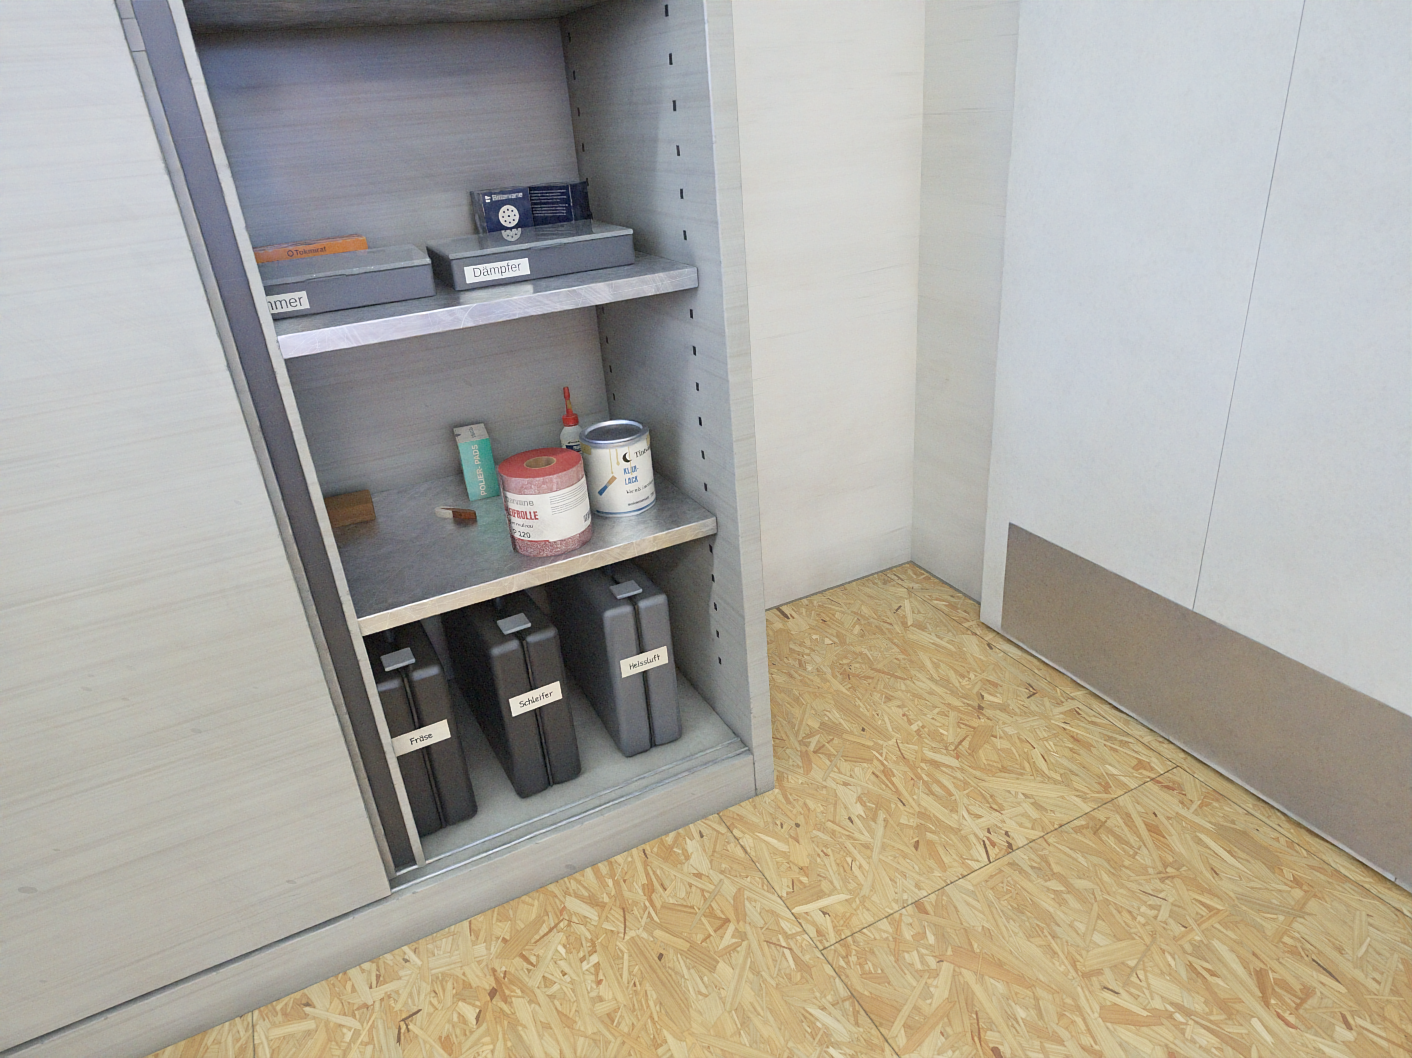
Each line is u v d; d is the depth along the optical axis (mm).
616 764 1403
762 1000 1114
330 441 1407
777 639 1841
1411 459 1035
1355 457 1089
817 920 1214
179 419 882
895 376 1885
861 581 2028
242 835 1067
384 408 1426
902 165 1711
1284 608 1222
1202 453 1273
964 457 1835
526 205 1340
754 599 1287
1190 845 1282
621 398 1524
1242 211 1135
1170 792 1377
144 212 810
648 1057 1059
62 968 1025
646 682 1373
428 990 1162
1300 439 1143
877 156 1680
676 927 1222
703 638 1466
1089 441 1450
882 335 1832
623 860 1336
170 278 837
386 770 1175
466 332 1442
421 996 1155
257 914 1113
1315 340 1096
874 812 1386
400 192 1327
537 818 1305
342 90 1249
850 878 1274
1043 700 1599
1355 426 1080
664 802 1349
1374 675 1136
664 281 1123
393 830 1213
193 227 855
